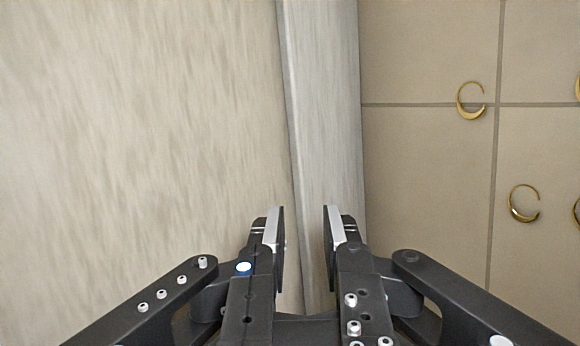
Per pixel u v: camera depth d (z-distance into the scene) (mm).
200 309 120
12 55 169
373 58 322
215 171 252
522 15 236
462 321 98
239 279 104
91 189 199
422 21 283
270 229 145
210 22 235
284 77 281
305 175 299
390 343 75
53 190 186
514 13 238
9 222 176
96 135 197
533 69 238
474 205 289
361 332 83
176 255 239
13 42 169
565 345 85
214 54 240
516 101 250
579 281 251
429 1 275
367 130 345
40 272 187
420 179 318
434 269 114
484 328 92
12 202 175
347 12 310
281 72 283
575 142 232
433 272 113
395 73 310
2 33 167
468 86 270
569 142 234
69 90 186
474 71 265
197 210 246
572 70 225
